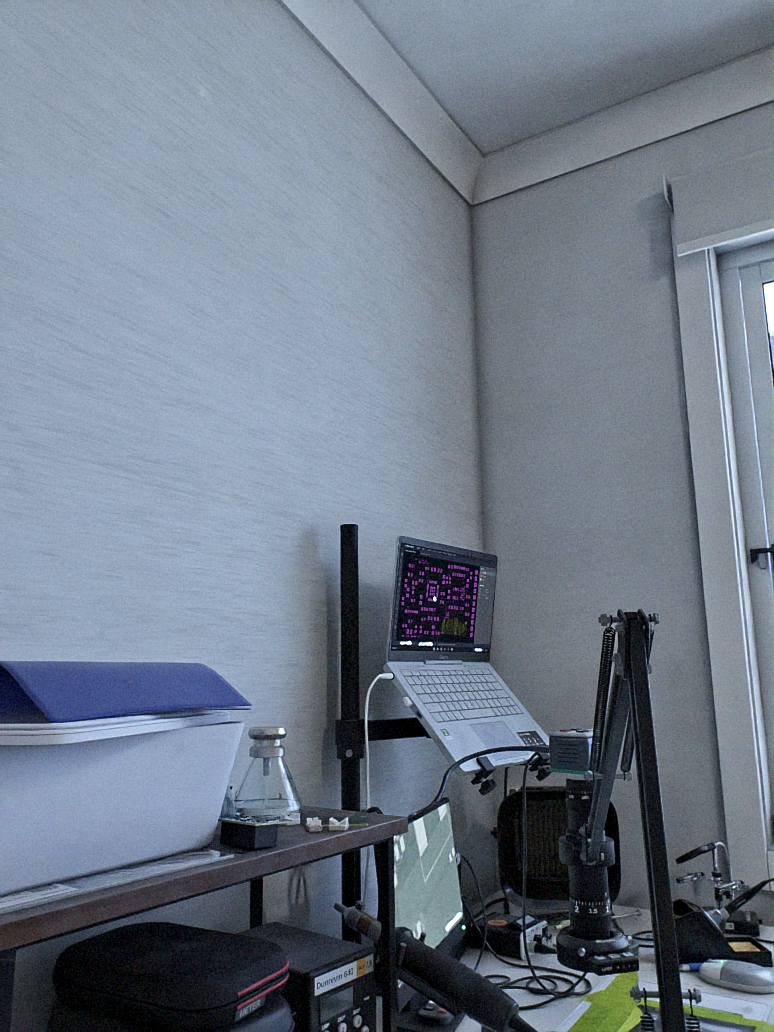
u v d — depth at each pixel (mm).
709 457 1646
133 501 1026
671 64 1700
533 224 1970
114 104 1077
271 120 1377
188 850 751
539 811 1525
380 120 1713
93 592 958
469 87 1756
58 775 639
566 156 1932
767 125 1707
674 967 541
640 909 1554
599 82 1748
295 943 930
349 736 1253
